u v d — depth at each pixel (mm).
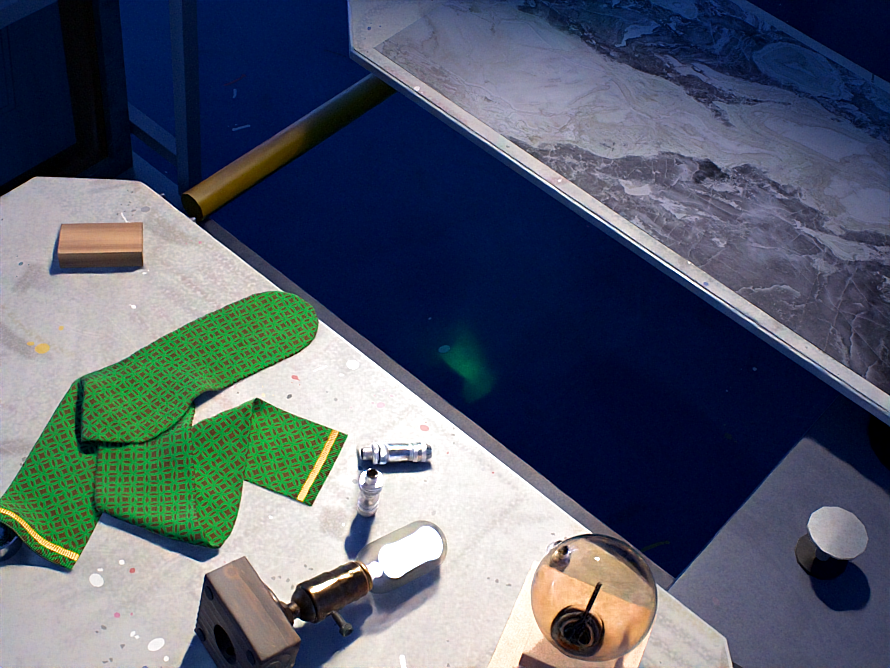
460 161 2726
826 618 1286
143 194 1403
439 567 1173
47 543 1136
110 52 2159
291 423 1245
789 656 1256
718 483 2311
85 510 1163
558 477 2279
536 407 2365
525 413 2353
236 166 1750
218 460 1207
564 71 1606
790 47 1686
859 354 1384
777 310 1408
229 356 1284
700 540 2236
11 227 1353
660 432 2364
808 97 1630
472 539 1194
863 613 1294
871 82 1663
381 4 1644
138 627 1105
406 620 1138
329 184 2642
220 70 2807
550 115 1555
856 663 1260
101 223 1370
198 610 1121
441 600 1153
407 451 1223
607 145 1535
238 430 1218
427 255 2557
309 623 1125
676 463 2326
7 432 1205
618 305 2536
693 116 1584
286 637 1021
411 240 2576
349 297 2469
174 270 1344
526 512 1218
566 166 1505
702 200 1498
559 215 2665
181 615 1116
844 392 1363
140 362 1266
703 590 1288
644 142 1546
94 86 2229
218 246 1371
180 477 1190
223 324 1307
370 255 2539
